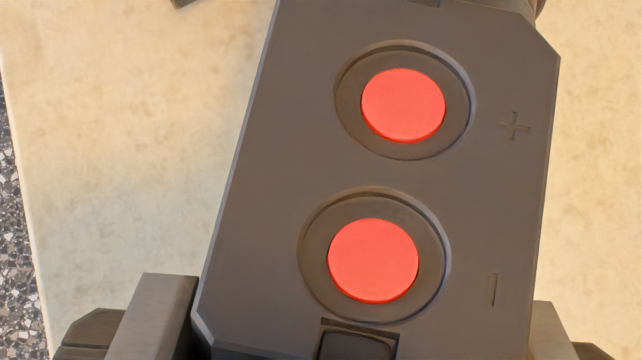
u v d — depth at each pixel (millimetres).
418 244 129
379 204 131
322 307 122
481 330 122
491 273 126
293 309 122
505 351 121
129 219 409
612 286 408
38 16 421
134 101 416
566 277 408
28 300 1198
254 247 125
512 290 125
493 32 142
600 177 414
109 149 413
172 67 418
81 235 408
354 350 121
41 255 407
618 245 410
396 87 138
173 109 416
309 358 120
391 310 125
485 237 128
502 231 128
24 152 413
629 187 413
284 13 141
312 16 141
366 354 121
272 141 132
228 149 414
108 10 422
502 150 133
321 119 134
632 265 409
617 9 424
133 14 421
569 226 411
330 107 135
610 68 420
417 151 135
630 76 420
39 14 421
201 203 411
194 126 415
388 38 140
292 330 121
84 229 409
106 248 408
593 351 135
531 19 171
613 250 410
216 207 410
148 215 410
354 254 127
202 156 413
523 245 128
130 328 122
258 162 131
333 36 140
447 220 128
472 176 131
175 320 125
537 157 133
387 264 126
